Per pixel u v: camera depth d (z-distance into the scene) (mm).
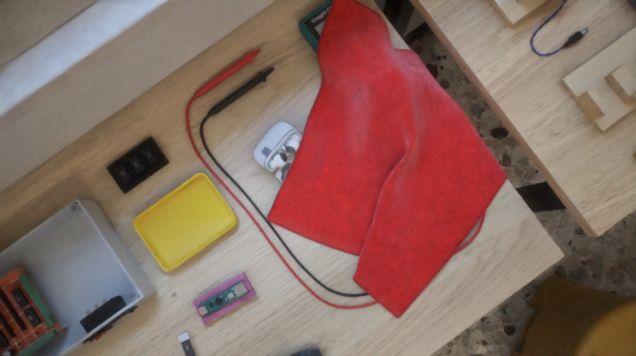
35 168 749
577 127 727
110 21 517
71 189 746
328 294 731
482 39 738
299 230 736
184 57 742
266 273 734
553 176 722
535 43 737
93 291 731
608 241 1506
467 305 728
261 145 724
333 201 739
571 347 1126
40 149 711
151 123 753
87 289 732
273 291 732
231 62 759
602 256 1502
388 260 723
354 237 731
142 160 741
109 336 729
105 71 642
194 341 727
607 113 691
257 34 762
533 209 918
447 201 735
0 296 706
